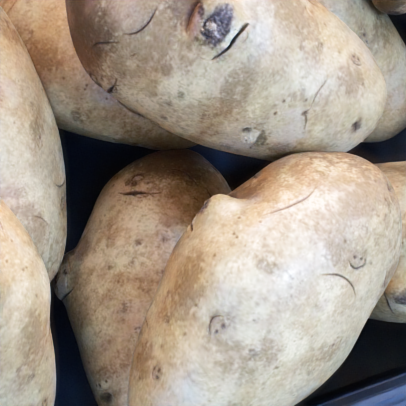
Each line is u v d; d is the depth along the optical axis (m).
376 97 0.350
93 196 0.446
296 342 0.321
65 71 0.383
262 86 0.327
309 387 0.338
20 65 0.360
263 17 0.320
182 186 0.389
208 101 0.331
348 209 0.324
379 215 0.329
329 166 0.333
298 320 0.318
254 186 0.335
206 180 0.395
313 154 0.341
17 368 0.304
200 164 0.400
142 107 0.345
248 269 0.313
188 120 0.342
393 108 0.411
